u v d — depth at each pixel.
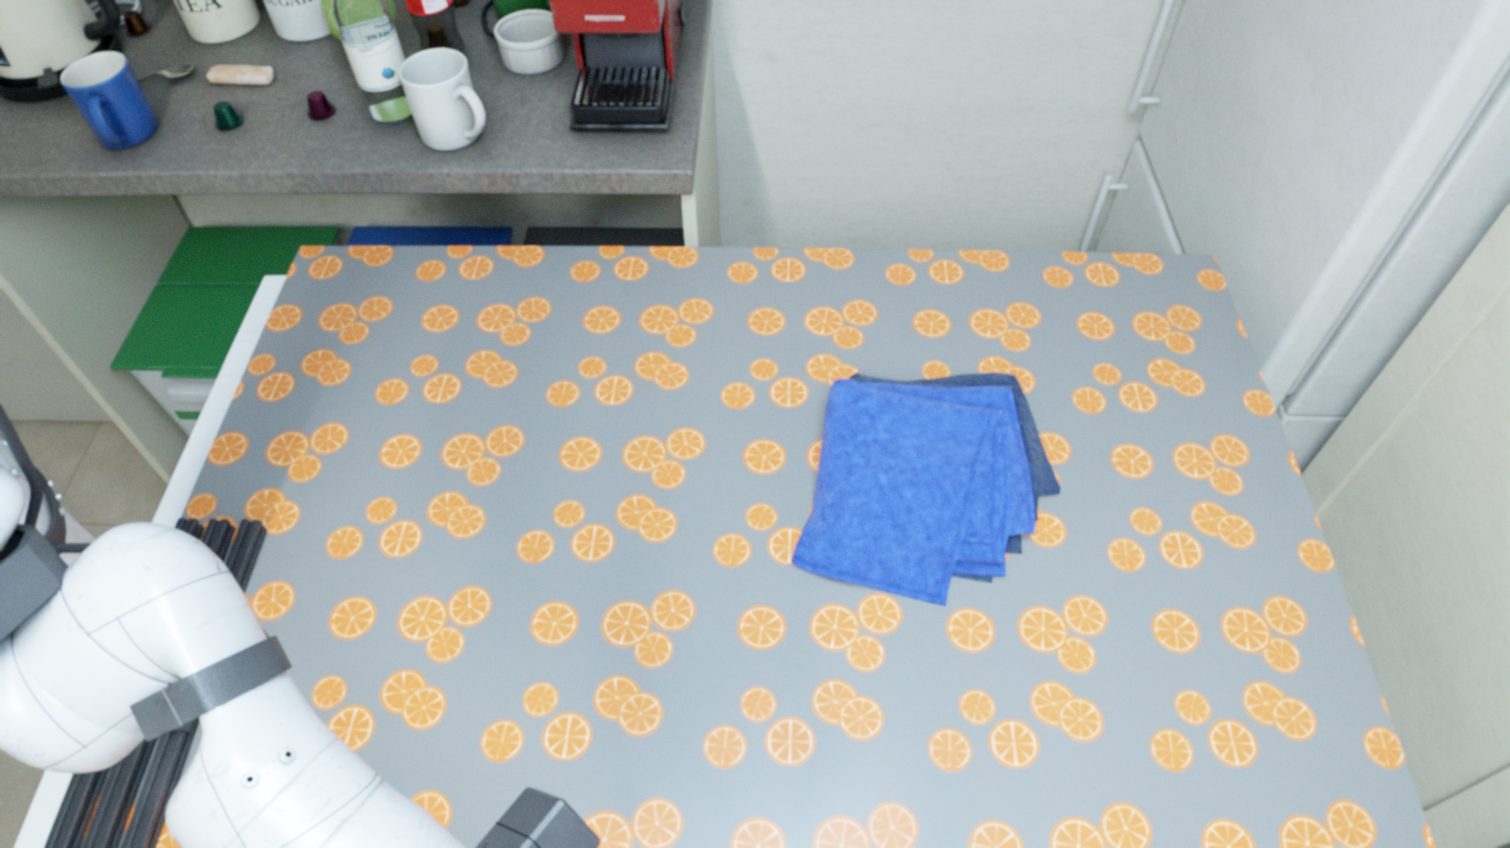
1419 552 0.993
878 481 0.898
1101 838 0.756
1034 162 1.655
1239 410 1.021
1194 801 0.772
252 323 1.114
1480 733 0.889
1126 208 1.600
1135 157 1.559
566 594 0.893
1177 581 0.896
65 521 0.648
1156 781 0.783
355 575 0.906
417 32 1.341
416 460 0.988
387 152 1.170
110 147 1.180
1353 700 0.822
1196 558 0.911
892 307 1.117
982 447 0.915
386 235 1.712
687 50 1.302
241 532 0.912
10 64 1.221
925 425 0.930
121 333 1.604
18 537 0.381
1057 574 0.902
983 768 0.792
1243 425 1.009
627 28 1.071
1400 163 0.885
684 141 1.176
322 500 0.958
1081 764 0.792
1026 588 0.894
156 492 1.950
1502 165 0.878
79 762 0.358
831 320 1.105
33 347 1.855
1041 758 0.796
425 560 0.916
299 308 1.124
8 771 1.591
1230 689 0.830
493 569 0.910
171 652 0.352
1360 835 0.751
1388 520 1.048
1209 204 1.287
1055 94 1.545
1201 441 0.996
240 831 0.350
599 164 1.150
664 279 1.148
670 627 0.872
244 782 0.351
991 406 0.961
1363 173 0.936
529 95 1.240
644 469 0.979
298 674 0.844
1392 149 0.888
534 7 1.326
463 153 1.166
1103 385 1.044
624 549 0.923
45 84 1.211
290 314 1.118
